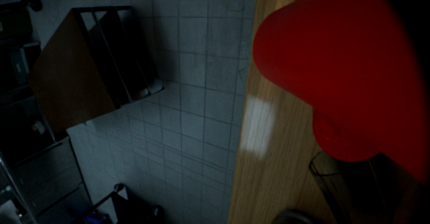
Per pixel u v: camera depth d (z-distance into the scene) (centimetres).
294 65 7.8
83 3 162.1
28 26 222.4
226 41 113.8
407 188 21.1
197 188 181.8
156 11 129.3
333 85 5.4
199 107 143.3
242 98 123.2
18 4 180.2
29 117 264.1
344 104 5.2
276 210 33.5
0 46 229.7
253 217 37.0
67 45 122.6
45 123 263.1
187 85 141.0
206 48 122.1
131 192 255.1
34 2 190.6
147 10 132.5
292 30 7.9
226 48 115.6
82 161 301.8
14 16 205.3
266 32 11.7
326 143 14.6
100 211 354.3
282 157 29.0
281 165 29.6
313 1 6.9
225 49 116.1
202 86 134.8
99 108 131.4
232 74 120.2
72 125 165.1
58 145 278.0
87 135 256.1
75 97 143.2
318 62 5.9
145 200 244.0
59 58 134.2
